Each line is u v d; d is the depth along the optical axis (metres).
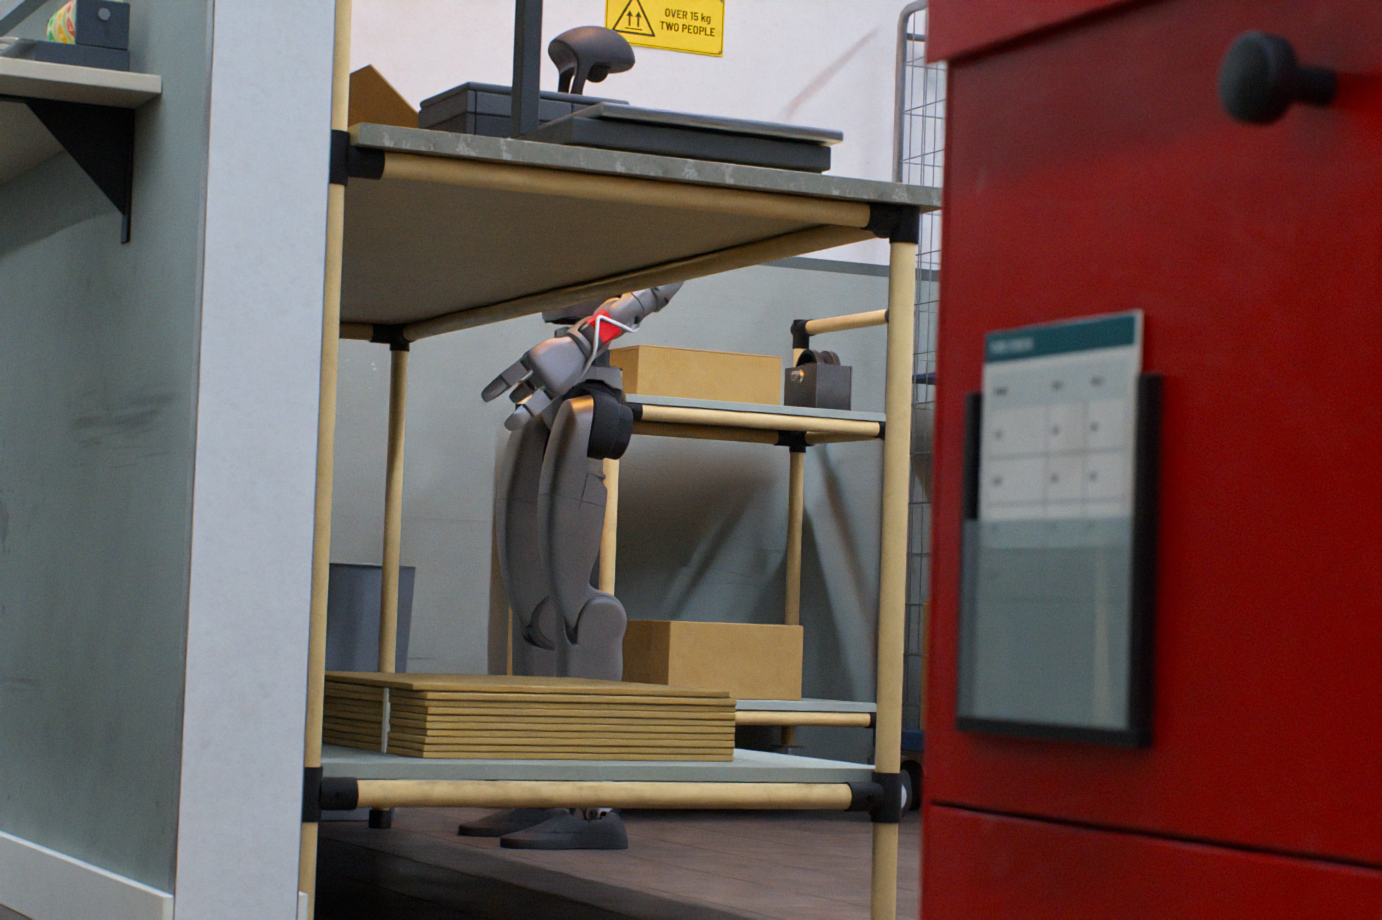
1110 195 0.843
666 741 3.267
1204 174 0.801
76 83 2.948
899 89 5.893
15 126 3.227
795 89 5.855
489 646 5.529
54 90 2.991
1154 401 0.812
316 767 2.954
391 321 4.781
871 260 5.918
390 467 4.835
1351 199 0.742
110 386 3.121
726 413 5.224
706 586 5.732
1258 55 0.737
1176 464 0.805
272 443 2.827
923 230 5.974
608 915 3.508
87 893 3.037
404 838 4.606
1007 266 0.893
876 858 3.245
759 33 5.824
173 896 2.771
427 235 3.684
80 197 3.297
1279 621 0.759
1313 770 0.743
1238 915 0.769
